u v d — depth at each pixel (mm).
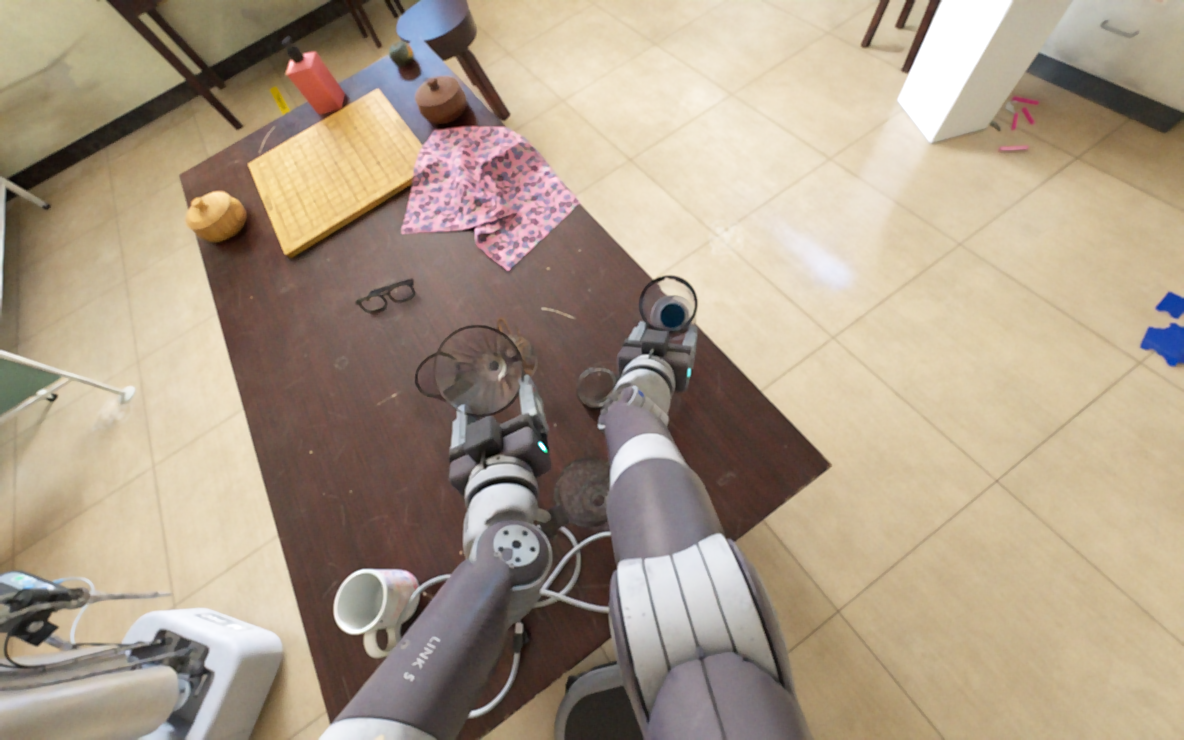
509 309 932
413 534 770
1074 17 1647
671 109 2172
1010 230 1606
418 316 966
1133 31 1549
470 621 302
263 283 1093
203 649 1306
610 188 2027
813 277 1664
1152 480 1229
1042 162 1698
